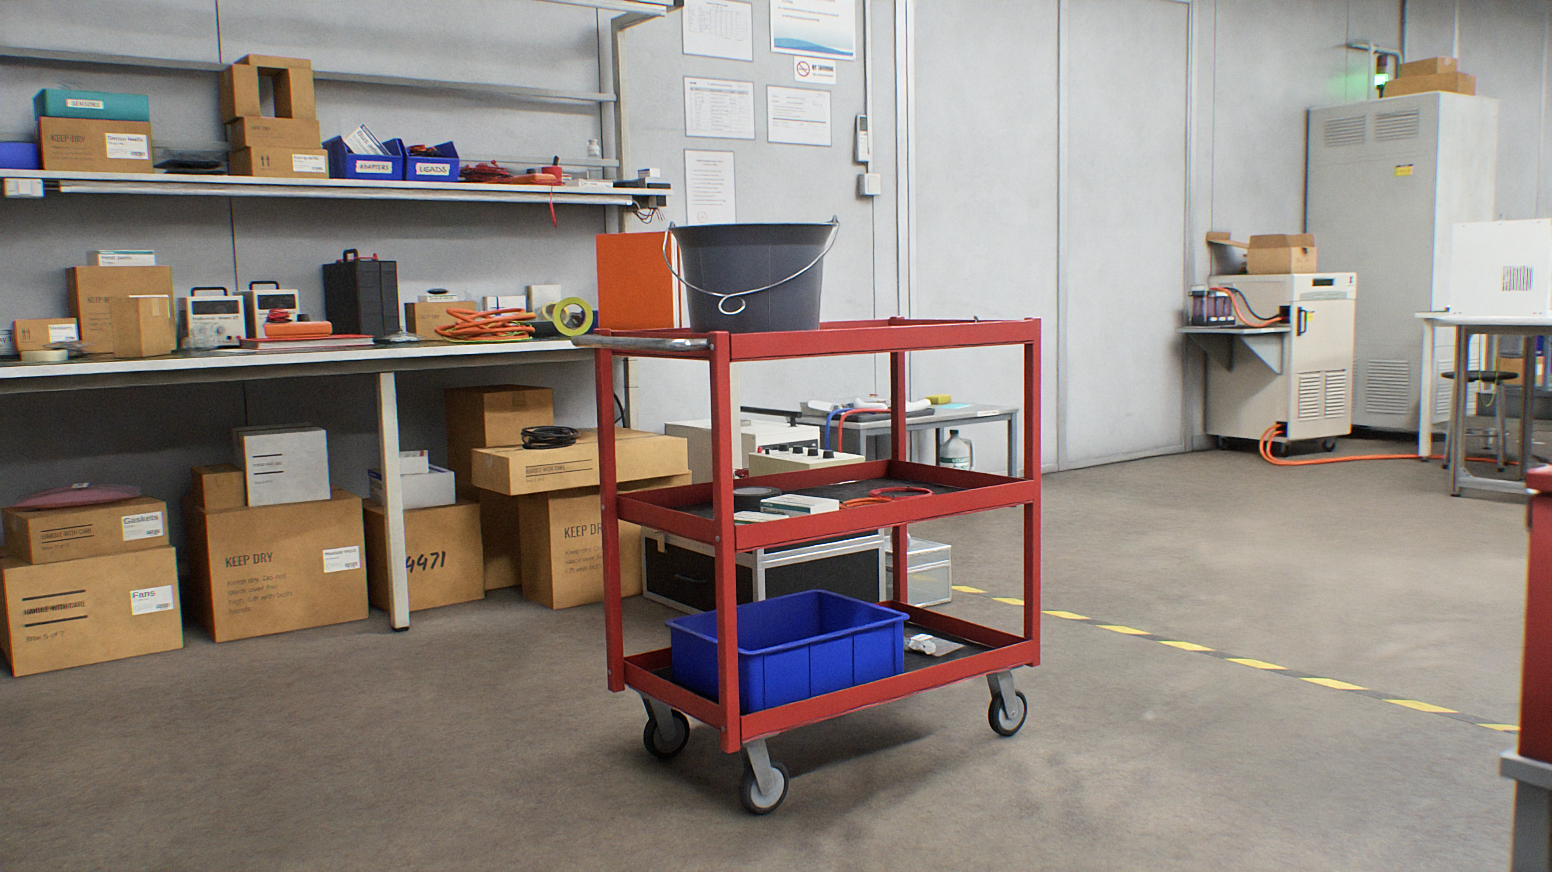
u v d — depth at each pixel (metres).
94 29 3.580
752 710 2.226
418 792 2.345
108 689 3.014
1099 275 6.218
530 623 3.537
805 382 5.195
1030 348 2.463
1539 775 1.087
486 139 4.297
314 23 3.933
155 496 3.779
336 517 3.558
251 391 3.916
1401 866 1.958
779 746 2.540
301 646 3.354
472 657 3.216
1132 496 5.395
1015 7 5.723
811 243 2.222
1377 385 6.937
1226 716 2.652
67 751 2.600
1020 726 2.582
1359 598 3.597
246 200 3.860
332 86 3.982
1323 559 4.105
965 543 4.495
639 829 2.162
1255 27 6.800
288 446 3.506
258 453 3.469
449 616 3.635
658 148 4.695
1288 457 6.457
